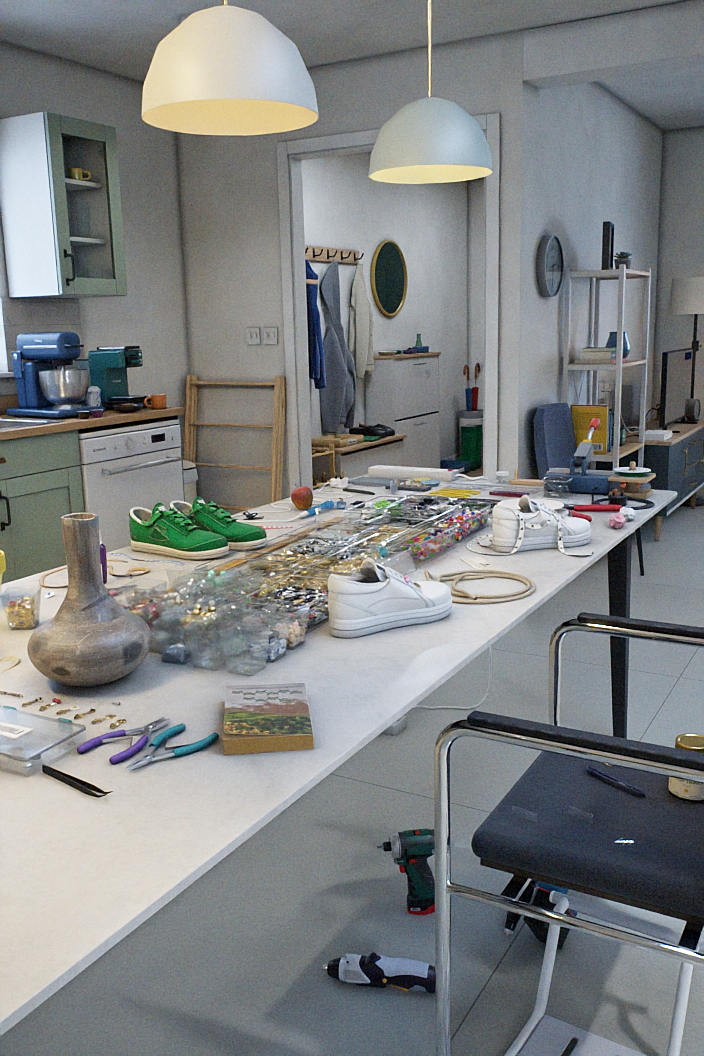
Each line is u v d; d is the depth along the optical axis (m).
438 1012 1.533
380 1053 1.684
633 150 5.742
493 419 4.445
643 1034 1.713
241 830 0.961
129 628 1.346
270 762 1.108
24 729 1.157
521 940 1.981
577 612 4.177
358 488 2.932
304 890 2.174
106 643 1.310
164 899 0.857
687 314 6.493
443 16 3.854
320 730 1.192
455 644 1.497
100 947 0.789
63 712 1.261
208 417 5.278
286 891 2.172
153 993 1.849
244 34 1.505
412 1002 1.808
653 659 3.583
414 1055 1.677
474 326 8.518
